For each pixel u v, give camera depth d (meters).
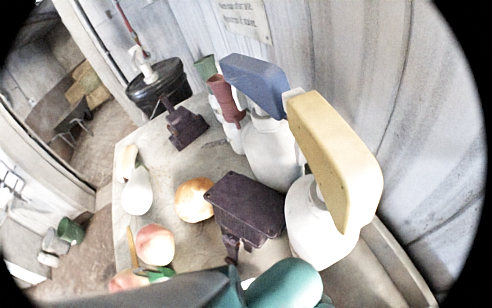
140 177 0.433
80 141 3.050
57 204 1.424
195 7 0.517
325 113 0.102
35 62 2.164
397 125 0.144
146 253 0.293
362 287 0.219
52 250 1.337
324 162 0.093
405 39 0.091
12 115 1.046
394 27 0.092
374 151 0.197
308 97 0.113
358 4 0.108
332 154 0.087
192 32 0.787
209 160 0.475
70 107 3.045
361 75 0.158
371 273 0.226
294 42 0.227
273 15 0.227
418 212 0.150
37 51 2.229
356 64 0.156
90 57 0.894
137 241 0.307
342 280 0.239
